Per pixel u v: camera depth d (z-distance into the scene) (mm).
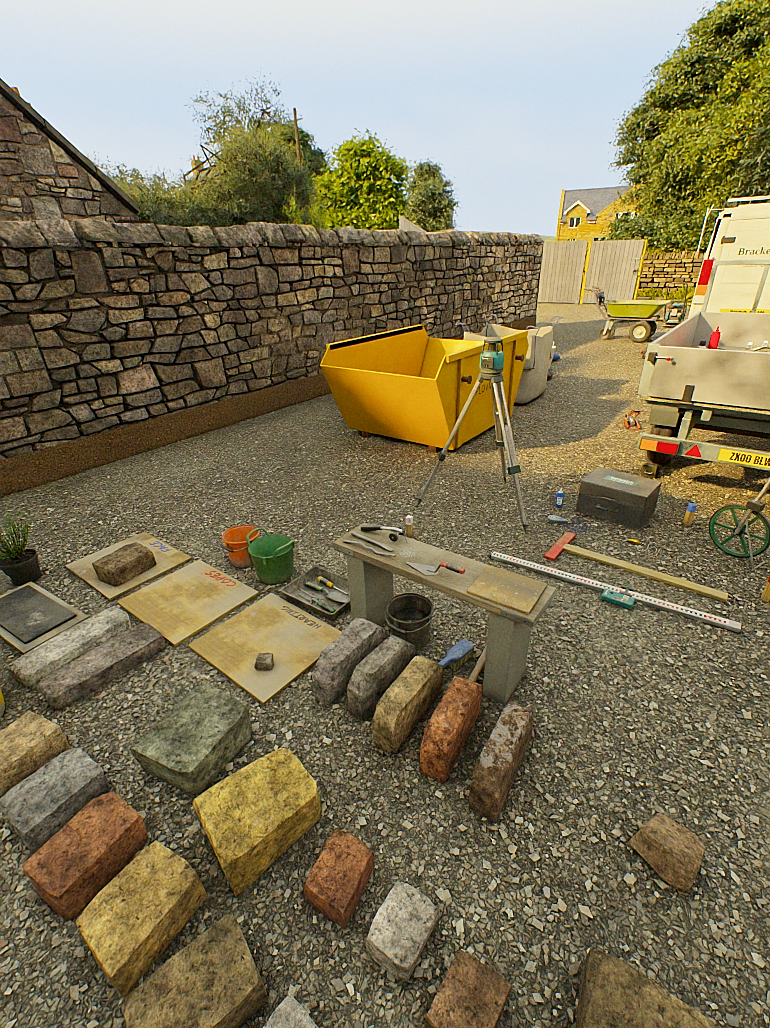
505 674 1864
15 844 1531
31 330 3742
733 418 3391
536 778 1666
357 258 6335
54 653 2172
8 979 1242
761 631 2264
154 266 4373
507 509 3428
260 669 2117
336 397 4685
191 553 3030
